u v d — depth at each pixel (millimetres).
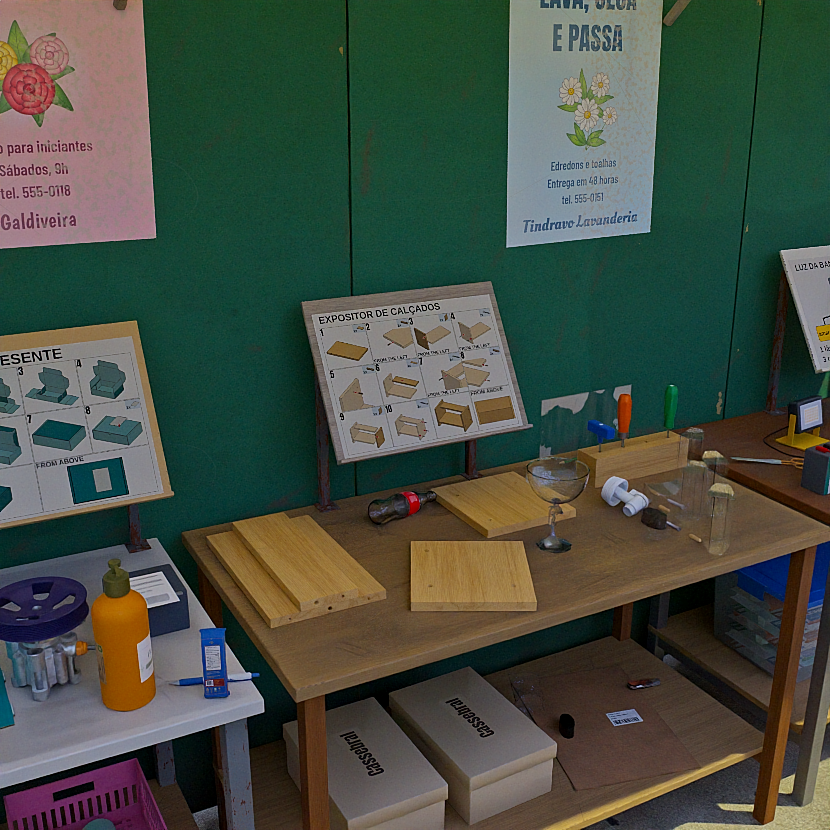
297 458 2170
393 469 2296
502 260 2275
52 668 1503
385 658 1614
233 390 2054
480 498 2175
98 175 1807
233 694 1518
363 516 2129
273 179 1966
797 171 2638
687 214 2497
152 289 1915
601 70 2255
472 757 2049
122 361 1838
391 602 1785
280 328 2064
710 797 2400
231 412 2066
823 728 2306
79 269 1839
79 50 1731
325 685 1555
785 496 2243
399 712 2229
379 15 1972
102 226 1836
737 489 2267
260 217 1976
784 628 2158
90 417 1791
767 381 2813
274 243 2005
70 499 1744
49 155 1758
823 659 2241
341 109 1991
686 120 2411
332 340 2023
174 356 1974
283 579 1789
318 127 1979
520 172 2230
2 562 1926
